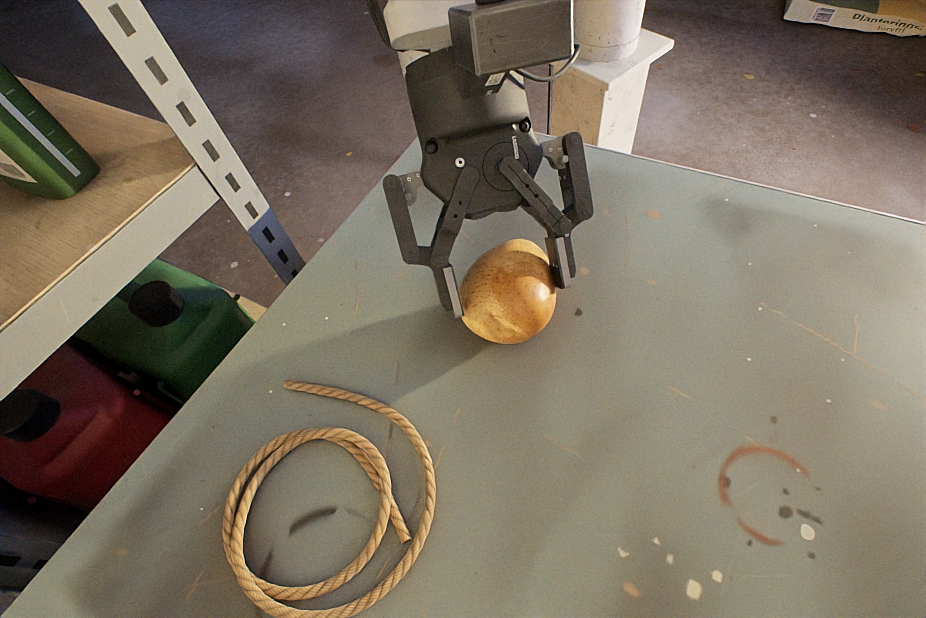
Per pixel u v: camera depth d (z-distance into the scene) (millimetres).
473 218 317
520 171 306
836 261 384
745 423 320
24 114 370
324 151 1927
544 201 316
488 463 323
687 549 283
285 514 318
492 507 307
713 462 308
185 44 2592
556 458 320
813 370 335
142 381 792
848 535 278
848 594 263
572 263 340
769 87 1855
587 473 313
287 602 289
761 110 1784
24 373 363
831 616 258
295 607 287
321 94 2167
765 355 345
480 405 347
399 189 303
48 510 638
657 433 322
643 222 428
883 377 327
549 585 280
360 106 2079
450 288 324
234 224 1739
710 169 1640
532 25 183
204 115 416
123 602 299
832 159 1606
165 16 2825
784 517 286
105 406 552
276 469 336
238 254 1651
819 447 307
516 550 292
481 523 302
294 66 2334
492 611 276
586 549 288
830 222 406
